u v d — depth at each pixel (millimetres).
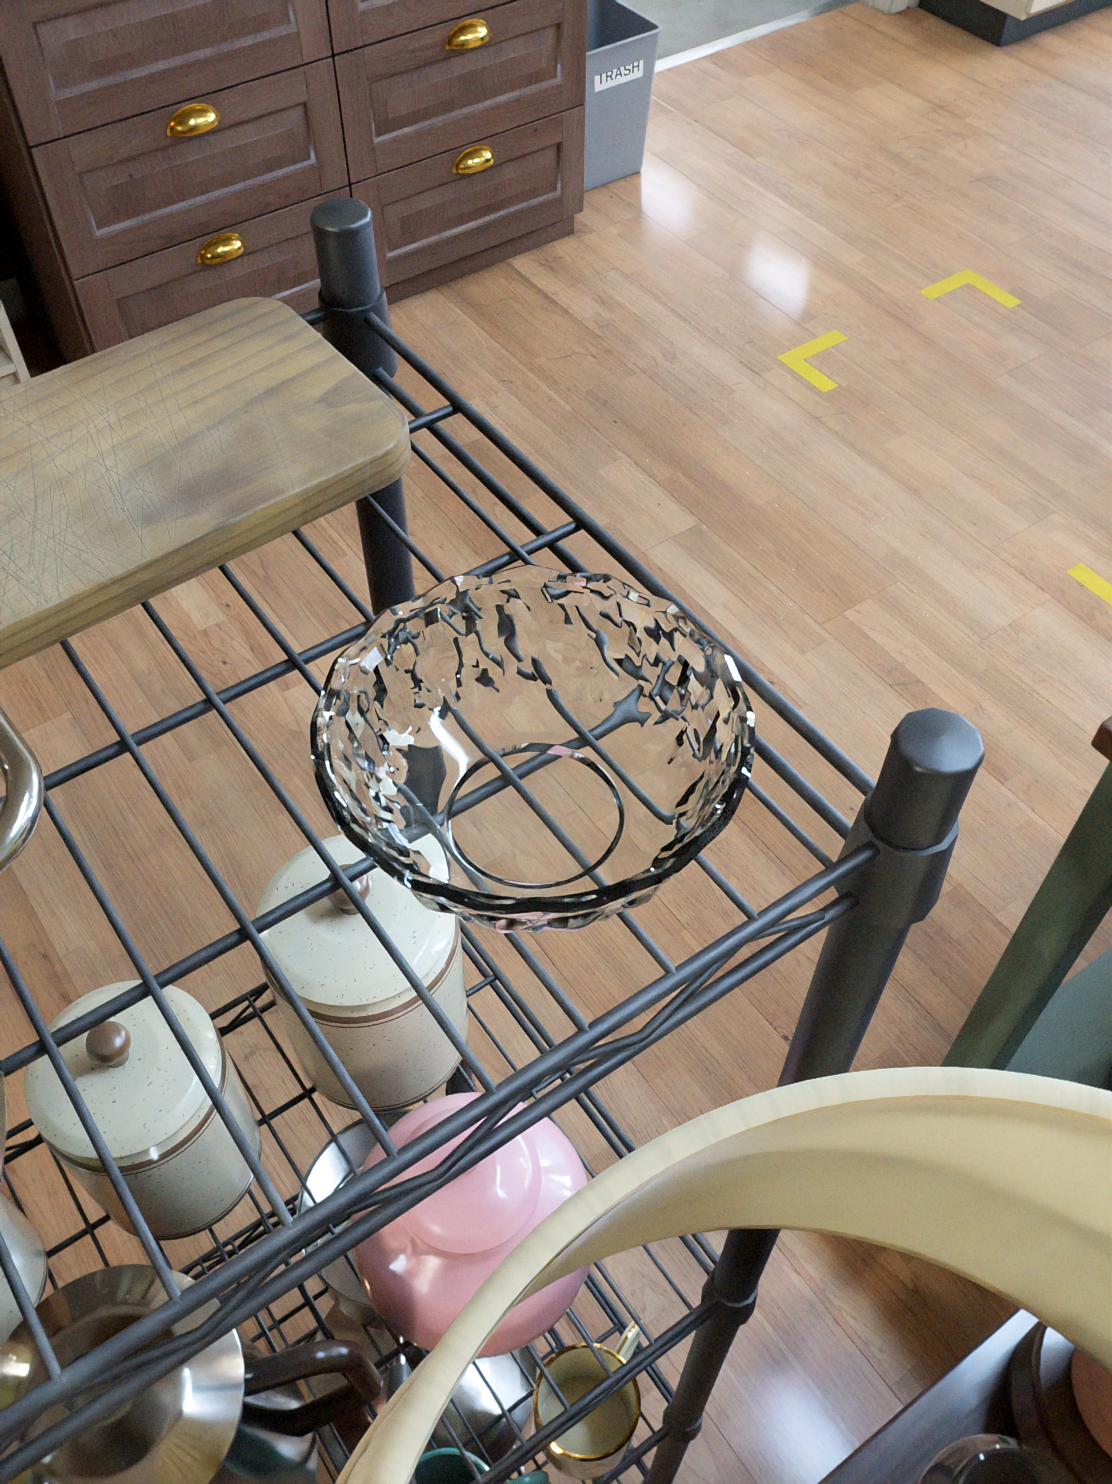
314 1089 848
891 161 3260
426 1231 632
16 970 361
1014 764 2086
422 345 2784
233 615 2292
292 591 2329
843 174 3221
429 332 2814
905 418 2629
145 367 501
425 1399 257
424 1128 661
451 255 2824
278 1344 1550
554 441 2586
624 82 3005
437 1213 632
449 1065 830
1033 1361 669
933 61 3595
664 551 2391
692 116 3404
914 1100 298
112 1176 325
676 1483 1460
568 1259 414
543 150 2795
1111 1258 399
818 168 3239
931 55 3617
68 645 436
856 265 2972
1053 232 3056
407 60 2463
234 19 2225
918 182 3197
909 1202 443
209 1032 716
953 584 2337
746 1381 1525
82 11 2082
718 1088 1748
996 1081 298
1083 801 2040
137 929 1901
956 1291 1587
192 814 2027
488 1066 1768
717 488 2498
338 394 490
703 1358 872
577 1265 506
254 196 2461
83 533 443
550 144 2786
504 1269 273
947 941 1887
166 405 486
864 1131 335
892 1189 426
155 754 2101
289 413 483
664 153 3286
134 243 2382
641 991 356
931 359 2751
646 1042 377
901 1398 1513
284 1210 320
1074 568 2361
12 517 448
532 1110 364
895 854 383
